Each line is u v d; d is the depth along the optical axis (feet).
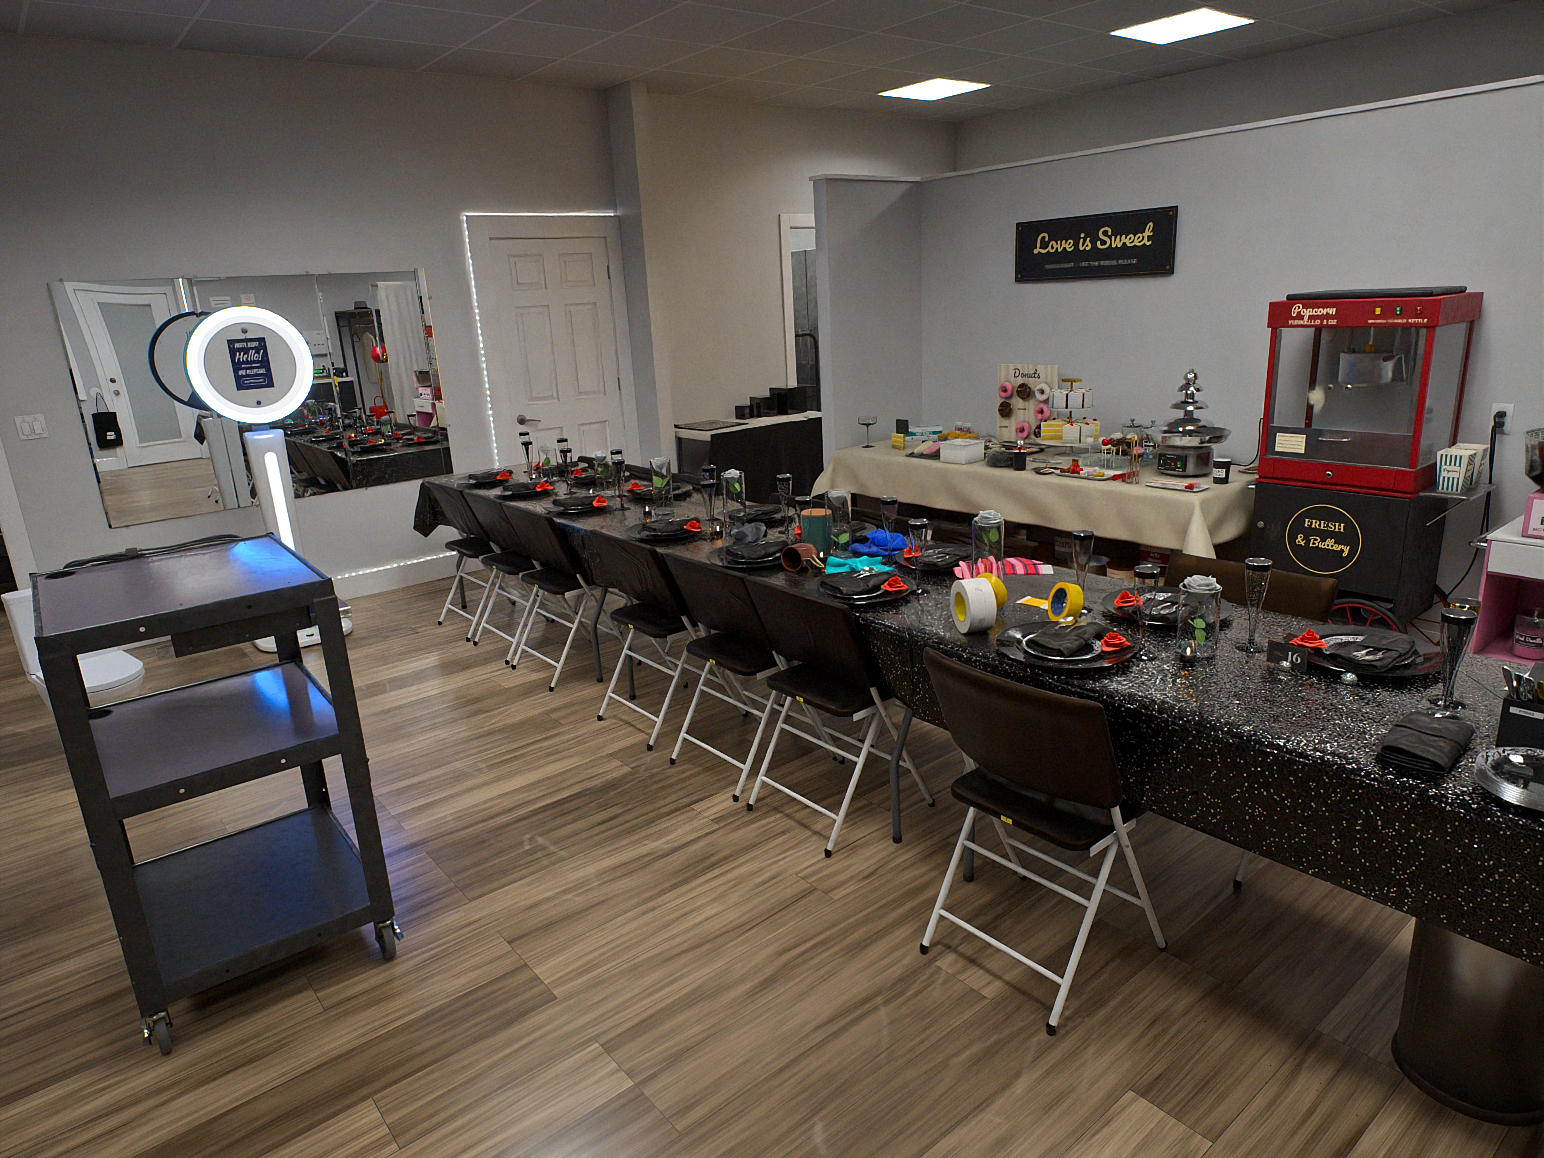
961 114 26.031
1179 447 13.751
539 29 15.739
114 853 6.831
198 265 16.493
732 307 23.603
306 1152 6.505
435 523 17.779
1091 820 7.234
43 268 15.201
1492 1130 6.178
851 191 17.226
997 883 8.982
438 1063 7.209
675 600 11.691
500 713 13.343
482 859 9.840
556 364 20.978
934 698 8.511
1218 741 6.488
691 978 7.957
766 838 9.933
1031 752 7.078
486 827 10.441
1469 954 6.073
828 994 7.691
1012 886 8.926
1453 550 12.785
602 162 20.767
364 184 17.893
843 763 11.385
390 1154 6.453
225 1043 7.527
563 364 21.082
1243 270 14.070
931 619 8.813
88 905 9.430
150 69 15.580
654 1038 7.335
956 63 19.887
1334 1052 6.855
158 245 16.085
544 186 20.059
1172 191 14.616
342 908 8.078
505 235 19.678
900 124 25.927
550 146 19.980
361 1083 7.062
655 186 21.672
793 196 24.136
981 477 15.445
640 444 22.577
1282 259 13.629
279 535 16.232
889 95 22.640
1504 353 11.900
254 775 7.308
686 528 12.378
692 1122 6.571
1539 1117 6.200
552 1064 7.139
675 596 11.678
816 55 18.538
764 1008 7.579
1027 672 7.634
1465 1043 6.208
